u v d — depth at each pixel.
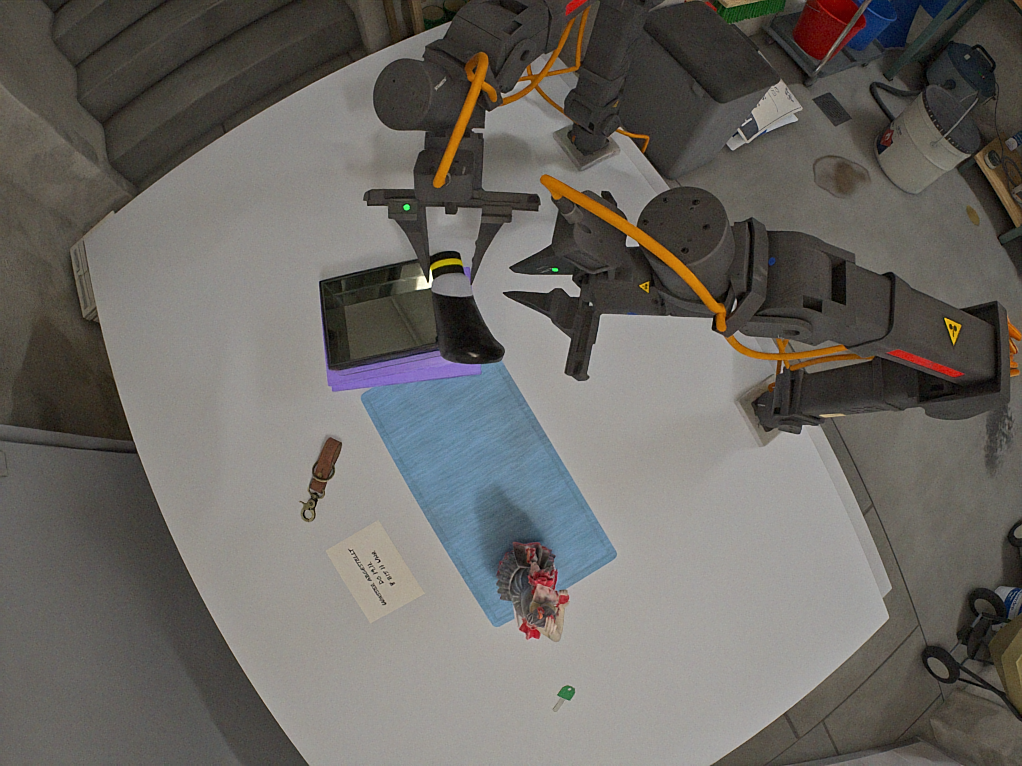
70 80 1.237
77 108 1.255
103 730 0.487
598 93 0.640
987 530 1.384
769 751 1.259
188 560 0.699
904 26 1.681
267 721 0.934
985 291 1.568
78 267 1.313
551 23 0.378
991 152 1.464
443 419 0.743
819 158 1.643
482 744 0.656
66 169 1.210
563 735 0.660
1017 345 1.528
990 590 1.211
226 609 0.687
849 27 1.274
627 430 0.746
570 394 0.754
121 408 1.339
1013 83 1.387
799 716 1.282
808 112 1.686
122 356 0.757
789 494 0.729
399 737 0.656
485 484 0.728
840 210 1.603
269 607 0.690
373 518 0.719
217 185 0.816
